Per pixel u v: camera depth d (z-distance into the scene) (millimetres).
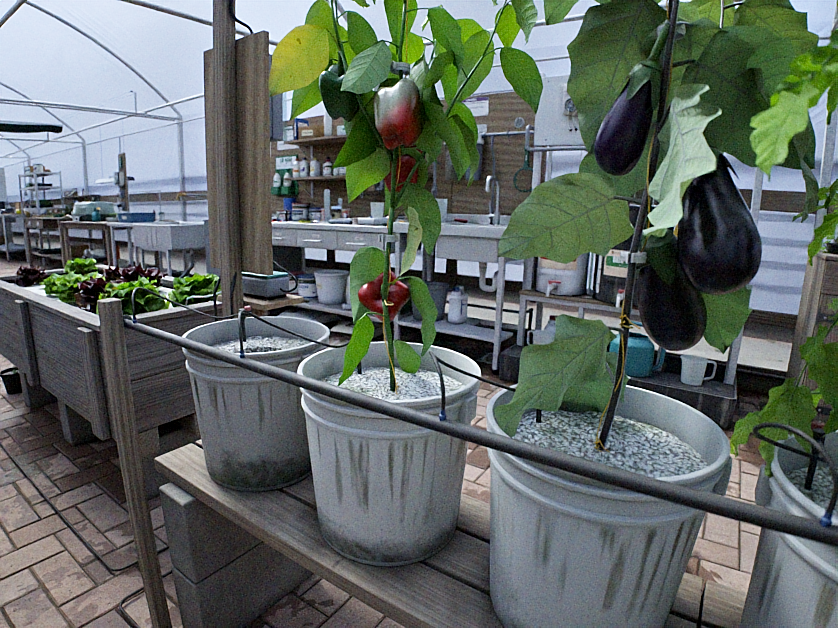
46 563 1227
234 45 1185
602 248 629
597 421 683
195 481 935
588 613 511
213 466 920
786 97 314
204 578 975
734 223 450
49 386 1676
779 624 431
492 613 633
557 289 2750
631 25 527
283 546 779
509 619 589
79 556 1271
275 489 921
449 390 795
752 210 2186
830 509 307
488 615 630
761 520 332
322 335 1027
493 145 3117
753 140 313
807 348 438
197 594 958
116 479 1675
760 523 333
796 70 344
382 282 801
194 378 880
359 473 677
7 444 1860
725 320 602
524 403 563
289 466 921
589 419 687
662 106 490
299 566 1217
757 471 1779
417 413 512
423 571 714
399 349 856
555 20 596
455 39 667
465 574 708
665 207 441
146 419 1429
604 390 680
